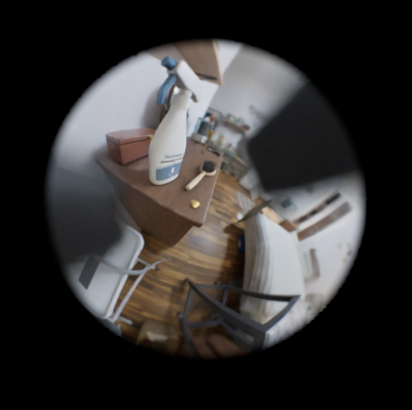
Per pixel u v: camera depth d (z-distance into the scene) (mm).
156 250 680
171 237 404
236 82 778
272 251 574
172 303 385
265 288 349
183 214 162
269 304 223
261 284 396
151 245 687
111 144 116
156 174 148
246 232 996
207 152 519
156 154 116
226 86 934
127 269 59
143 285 400
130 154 159
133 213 346
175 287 513
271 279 384
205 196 223
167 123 90
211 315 352
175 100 67
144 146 189
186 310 295
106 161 134
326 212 812
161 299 378
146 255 600
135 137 140
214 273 747
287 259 585
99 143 111
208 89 363
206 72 136
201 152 436
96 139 93
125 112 124
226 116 1593
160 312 276
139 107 155
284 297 134
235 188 2303
